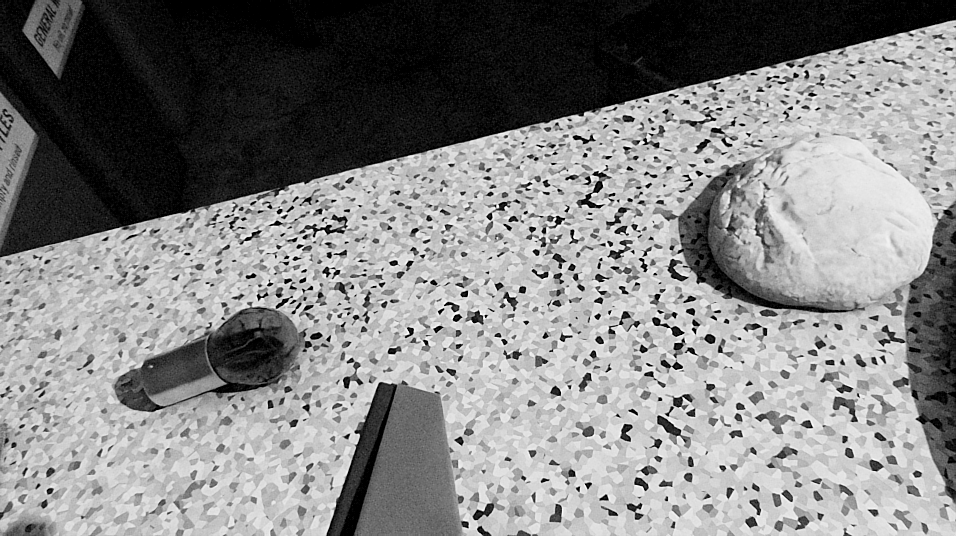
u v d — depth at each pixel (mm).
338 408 190
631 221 216
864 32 853
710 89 248
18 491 188
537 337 194
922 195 205
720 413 173
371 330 204
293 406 192
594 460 170
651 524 159
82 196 1005
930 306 182
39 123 1019
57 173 954
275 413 192
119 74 1221
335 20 1718
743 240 190
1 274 244
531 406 181
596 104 1373
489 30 1590
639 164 230
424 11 1682
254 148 1450
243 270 227
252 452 185
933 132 220
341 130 1443
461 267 214
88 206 1015
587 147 239
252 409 194
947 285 185
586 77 1431
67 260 243
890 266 179
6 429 200
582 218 219
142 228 247
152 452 190
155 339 215
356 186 244
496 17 1619
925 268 190
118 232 248
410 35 1626
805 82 243
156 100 1429
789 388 174
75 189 991
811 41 857
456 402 185
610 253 209
